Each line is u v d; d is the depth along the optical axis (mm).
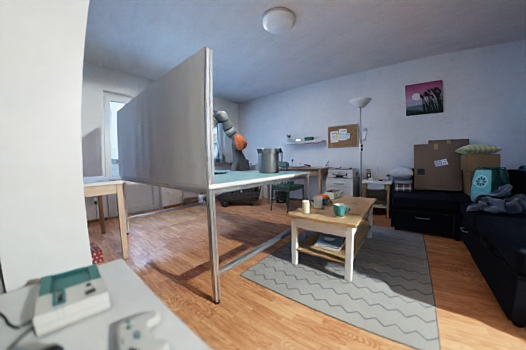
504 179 1616
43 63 636
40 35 616
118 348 350
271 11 1808
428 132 2703
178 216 3026
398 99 2915
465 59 2355
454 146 2396
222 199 3626
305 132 3930
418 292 1120
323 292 1196
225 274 1432
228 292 1221
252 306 1093
